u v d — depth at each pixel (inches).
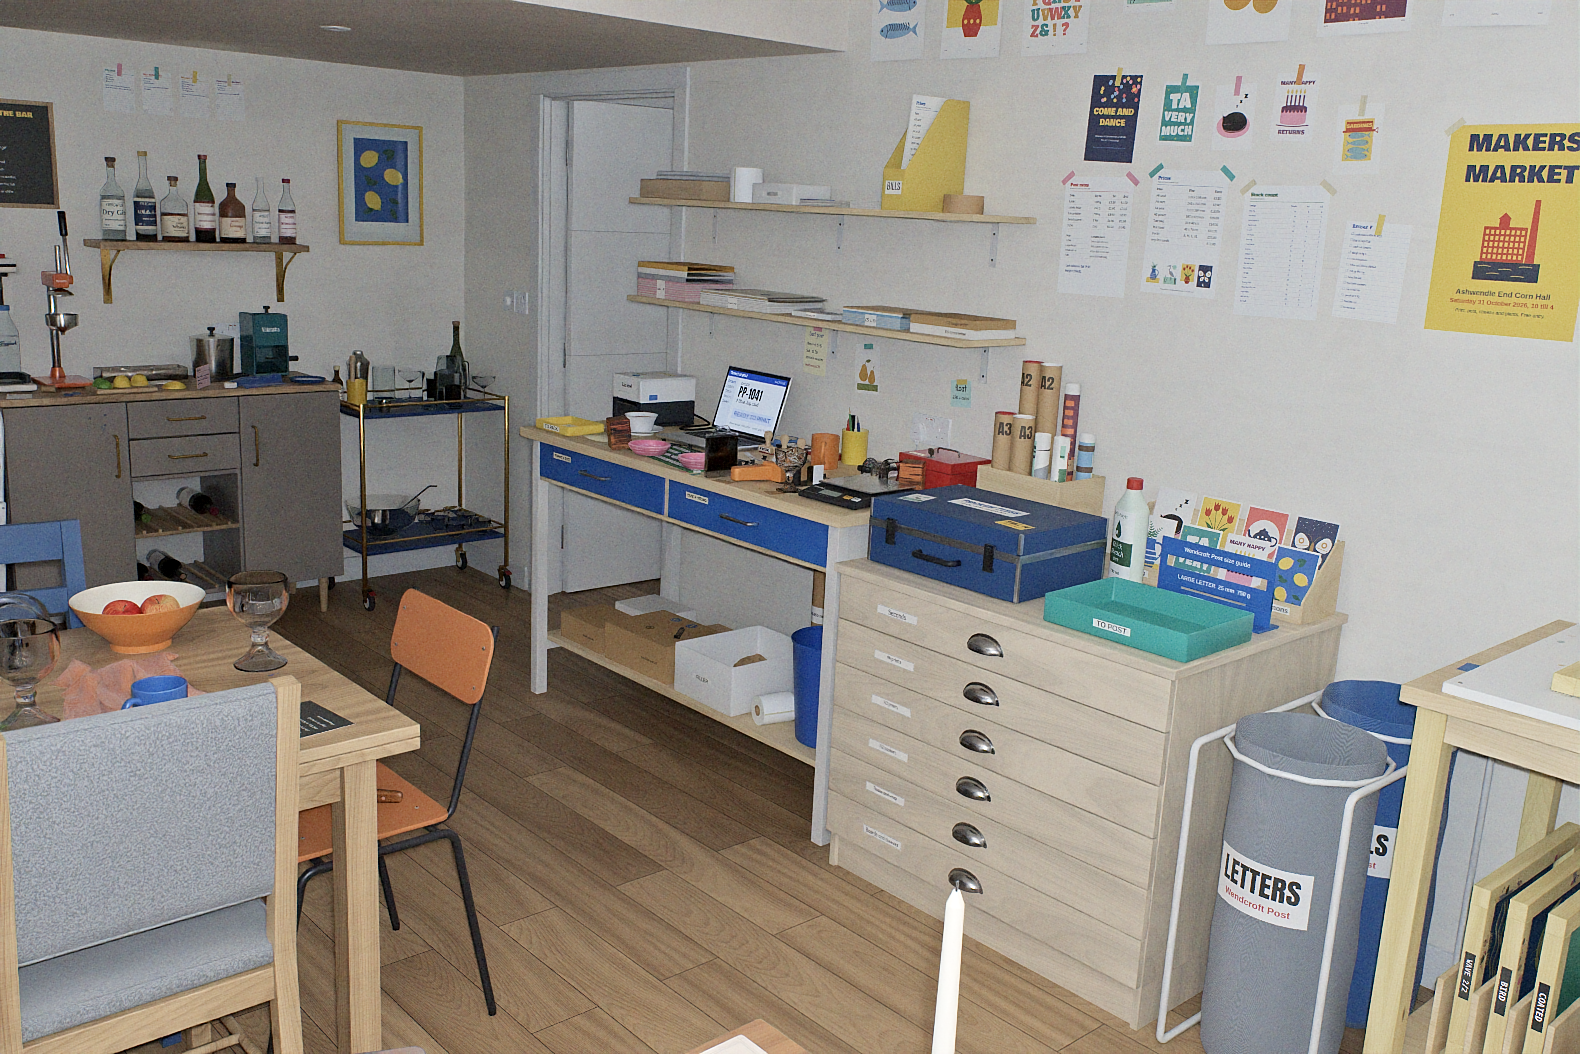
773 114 173.74
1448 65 113.14
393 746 92.02
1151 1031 114.12
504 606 221.83
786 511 140.28
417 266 229.46
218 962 83.55
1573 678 89.41
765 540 145.21
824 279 170.30
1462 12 111.46
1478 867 118.77
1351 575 124.26
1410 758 94.11
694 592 197.29
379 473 232.27
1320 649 122.63
